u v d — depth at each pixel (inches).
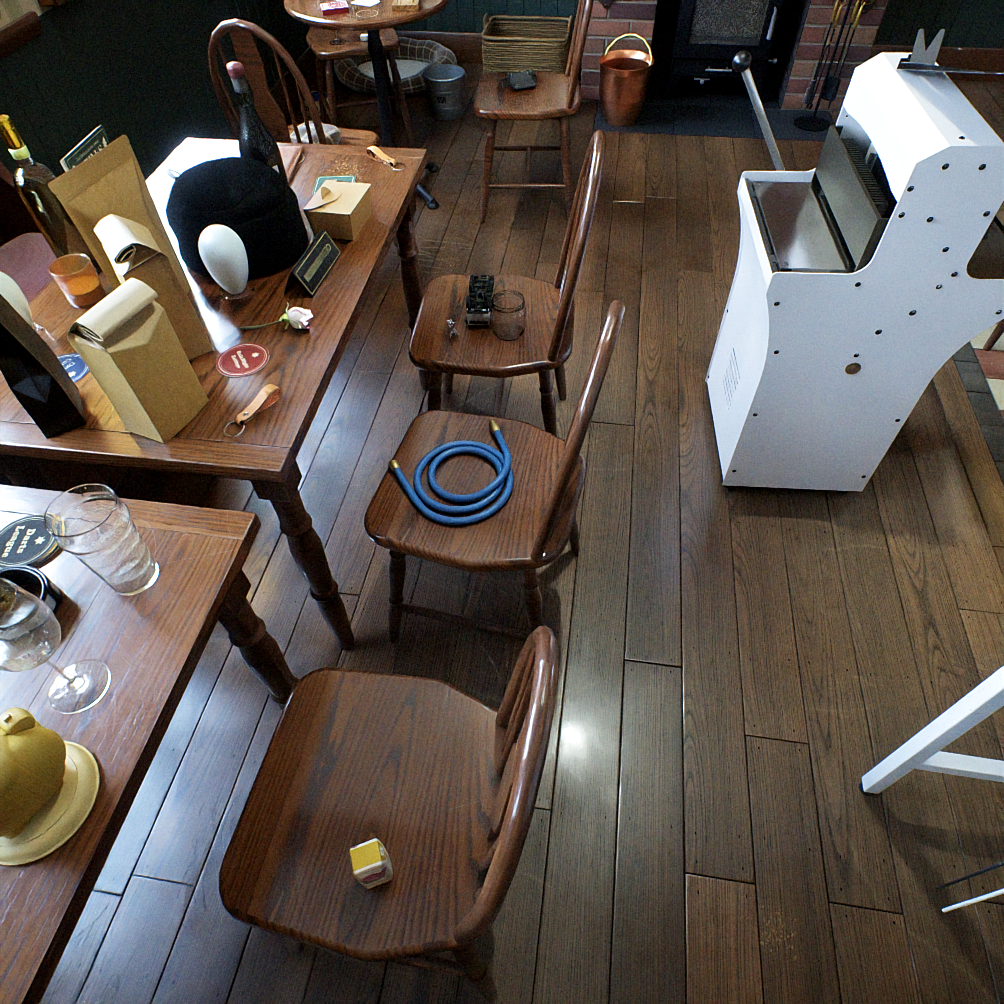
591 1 91.54
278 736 43.15
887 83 55.03
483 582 63.50
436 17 153.81
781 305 57.79
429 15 95.62
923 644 65.22
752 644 65.56
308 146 69.11
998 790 56.86
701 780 57.81
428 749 42.45
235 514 39.59
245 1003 48.87
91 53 90.13
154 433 42.72
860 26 127.67
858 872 53.28
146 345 39.42
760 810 56.23
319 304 52.25
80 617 35.52
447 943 36.13
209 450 42.83
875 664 64.04
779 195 63.90
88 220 44.69
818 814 56.00
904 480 77.94
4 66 77.72
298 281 54.23
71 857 28.39
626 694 62.68
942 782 57.34
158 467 43.15
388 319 98.72
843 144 59.68
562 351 66.23
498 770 40.91
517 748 31.13
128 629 35.02
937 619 66.84
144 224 48.56
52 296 53.59
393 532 52.99
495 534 52.67
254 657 46.37
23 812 27.22
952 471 78.64
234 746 60.40
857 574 70.24
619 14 131.74
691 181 122.29
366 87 146.52
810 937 50.68
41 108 83.26
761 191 64.43
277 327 50.56
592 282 103.47
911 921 51.19
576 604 68.68
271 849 39.07
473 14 152.28
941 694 62.10
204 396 45.10
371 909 37.11
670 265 105.89
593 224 113.86
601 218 115.00
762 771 58.17
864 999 48.32
